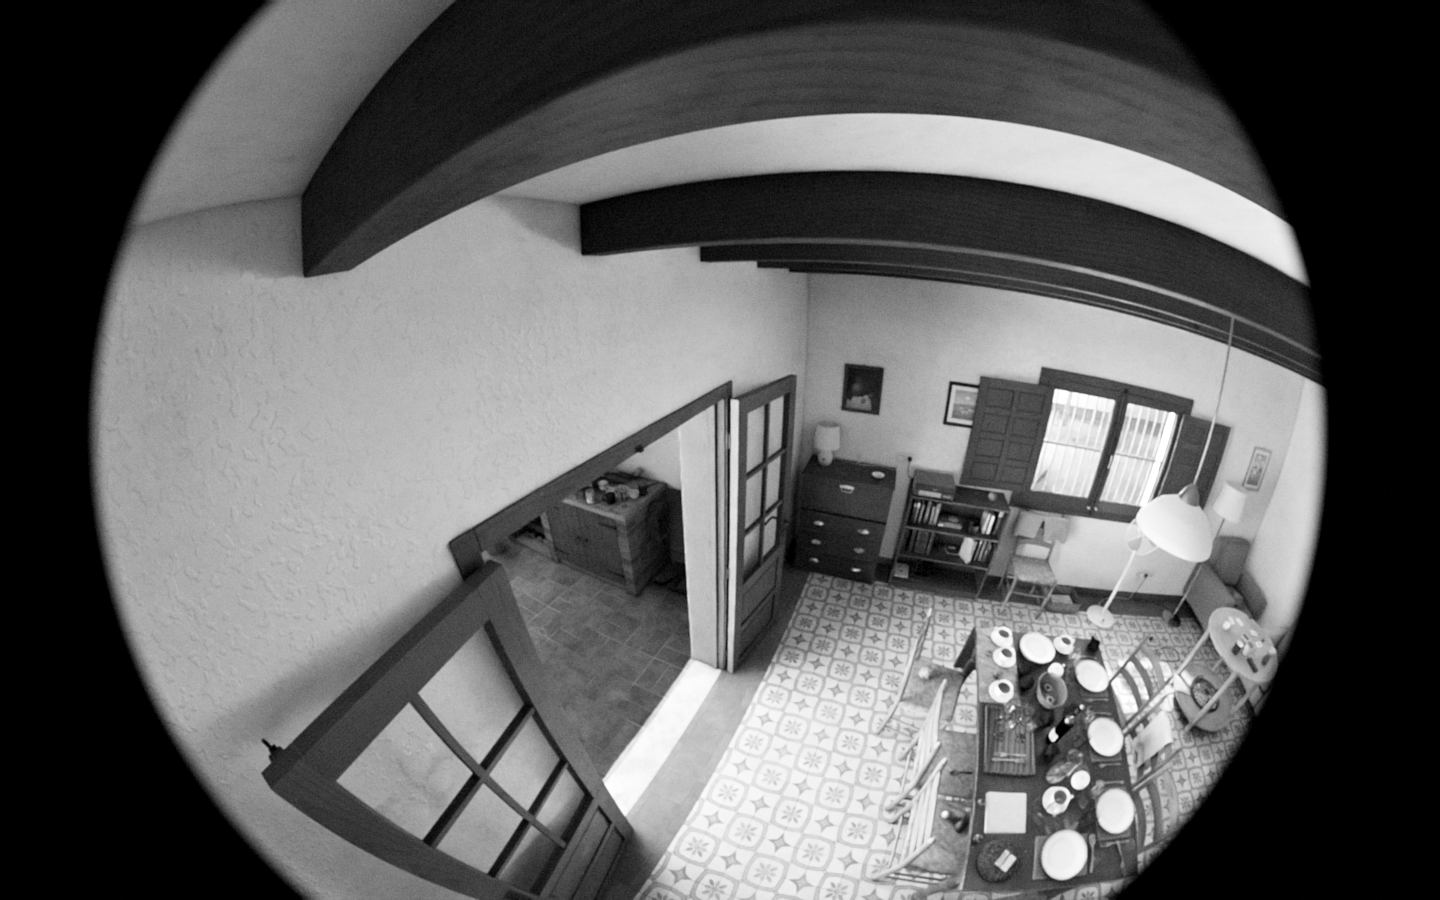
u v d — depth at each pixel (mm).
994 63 81
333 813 263
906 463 3348
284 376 396
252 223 285
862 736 2049
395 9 115
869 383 3276
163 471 208
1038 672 1531
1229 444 1634
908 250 1183
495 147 178
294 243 362
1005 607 2904
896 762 1816
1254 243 201
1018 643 1764
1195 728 945
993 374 2765
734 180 736
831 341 3314
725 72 124
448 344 680
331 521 491
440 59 152
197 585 245
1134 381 2132
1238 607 1294
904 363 3091
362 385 530
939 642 2703
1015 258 592
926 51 88
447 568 727
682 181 766
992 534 2922
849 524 3346
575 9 112
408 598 636
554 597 3393
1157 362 1966
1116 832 502
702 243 838
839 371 3369
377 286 520
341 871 282
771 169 673
